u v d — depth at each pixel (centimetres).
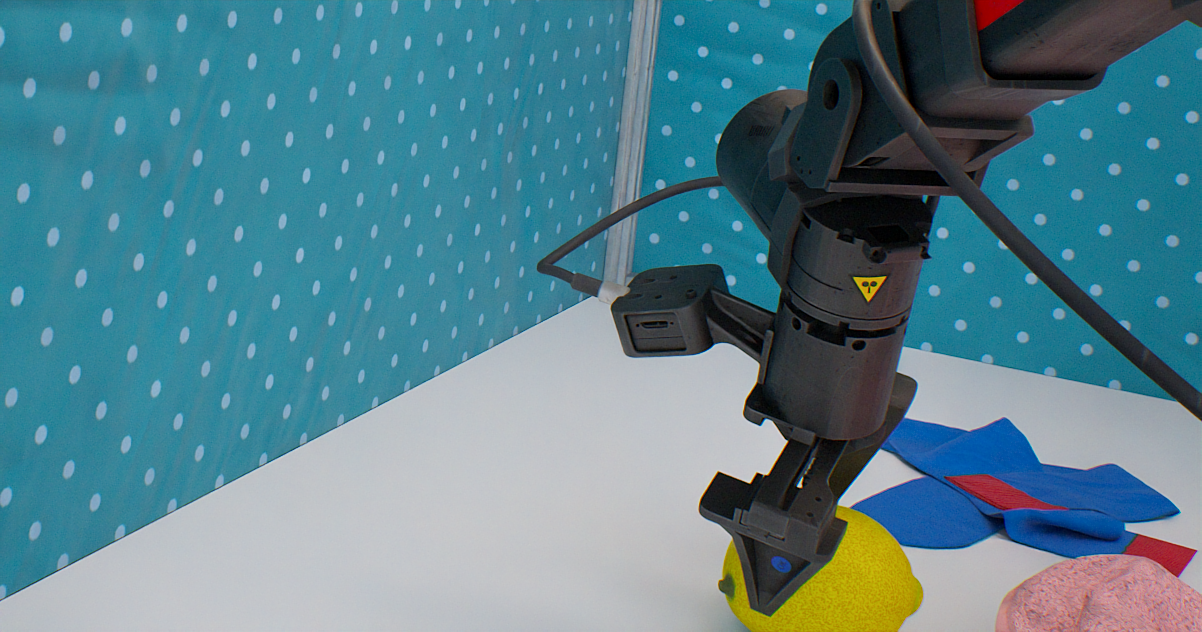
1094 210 138.1
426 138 118.5
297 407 107.5
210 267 95.9
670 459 112.1
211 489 99.6
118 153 86.5
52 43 80.5
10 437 82.1
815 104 73.8
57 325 84.1
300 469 104.4
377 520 97.4
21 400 82.4
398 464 106.7
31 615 81.9
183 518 95.2
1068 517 102.9
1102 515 103.8
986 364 142.6
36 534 85.1
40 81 80.1
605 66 148.5
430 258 122.0
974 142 71.8
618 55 151.1
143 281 90.2
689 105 153.0
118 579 86.7
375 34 109.4
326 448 108.4
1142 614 82.4
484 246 130.5
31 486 84.1
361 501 100.1
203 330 96.2
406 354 120.8
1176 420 131.2
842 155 72.4
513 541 96.1
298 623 83.5
